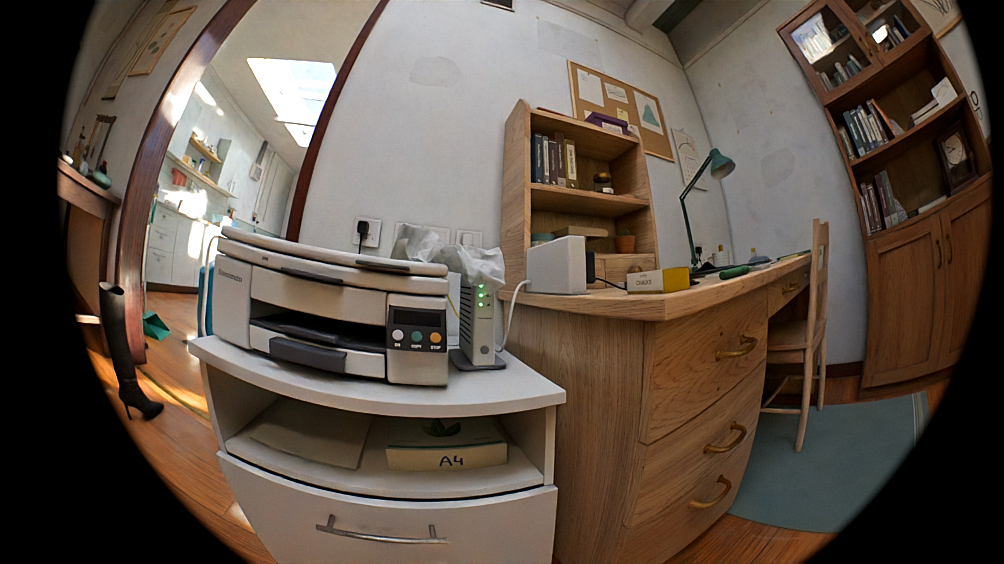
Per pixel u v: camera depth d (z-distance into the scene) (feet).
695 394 0.834
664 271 0.931
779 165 3.760
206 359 0.410
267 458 0.383
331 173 2.347
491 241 2.801
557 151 2.741
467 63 3.479
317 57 6.747
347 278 1.026
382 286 1.082
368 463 0.758
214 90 5.842
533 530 0.634
